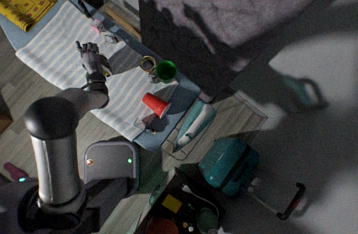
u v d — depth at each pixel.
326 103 1.058
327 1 0.634
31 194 0.483
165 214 1.125
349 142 0.789
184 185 1.157
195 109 0.798
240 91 1.638
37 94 1.652
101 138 1.657
